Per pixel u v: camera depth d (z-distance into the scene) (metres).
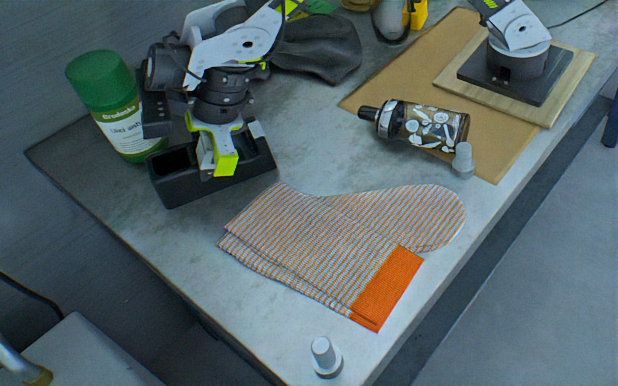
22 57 0.788
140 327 1.228
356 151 0.826
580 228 1.575
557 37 1.026
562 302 1.411
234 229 0.713
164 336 1.310
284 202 0.747
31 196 0.888
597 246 1.530
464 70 0.924
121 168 0.812
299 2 0.641
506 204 0.764
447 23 1.068
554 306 1.404
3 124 0.805
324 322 0.631
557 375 1.279
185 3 0.969
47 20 0.794
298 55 0.977
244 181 0.788
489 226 0.738
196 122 0.707
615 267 1.481
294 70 0.972
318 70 0.947
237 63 0.685
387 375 1.123
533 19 0.828
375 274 0.669
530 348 1.327
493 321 1.379
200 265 0.689
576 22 1.060
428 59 0.986
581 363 1.298
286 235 0.708
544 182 1.483
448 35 1.038
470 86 0.913
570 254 1.514
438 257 0.690
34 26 0.783
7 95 0.793
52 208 0.927
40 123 0.849
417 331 1.189
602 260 1.498
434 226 0.718
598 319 1.376
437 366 1.301
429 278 0.669
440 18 1.082
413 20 1.035
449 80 0.926
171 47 0.652
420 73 0.957
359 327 0.626
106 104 0.727
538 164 0.822
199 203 0.761
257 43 0.656
